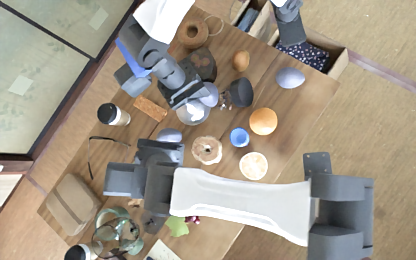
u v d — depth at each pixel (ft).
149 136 2.701
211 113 2.570
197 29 2.742
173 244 2.468
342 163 4.316
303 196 0.881
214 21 2.708
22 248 5.559
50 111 5.628
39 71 4.908
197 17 2.649
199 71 2.468
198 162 2.528
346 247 0.864
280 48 4.251
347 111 4.414
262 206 0.942
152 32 1.425
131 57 1.626
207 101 2.389
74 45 5.075
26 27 4.291
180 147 1.783
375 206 4.110
